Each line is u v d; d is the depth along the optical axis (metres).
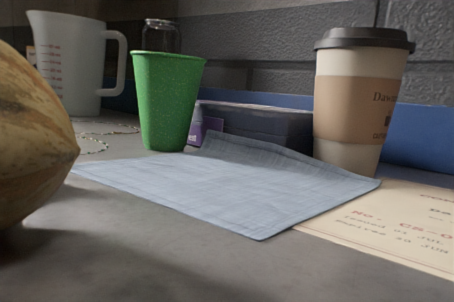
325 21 0.554
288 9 0.594
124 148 0.436
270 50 0.621
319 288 0.159
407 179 0.400
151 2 0.820
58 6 1.098
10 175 0.147
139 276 0.156
